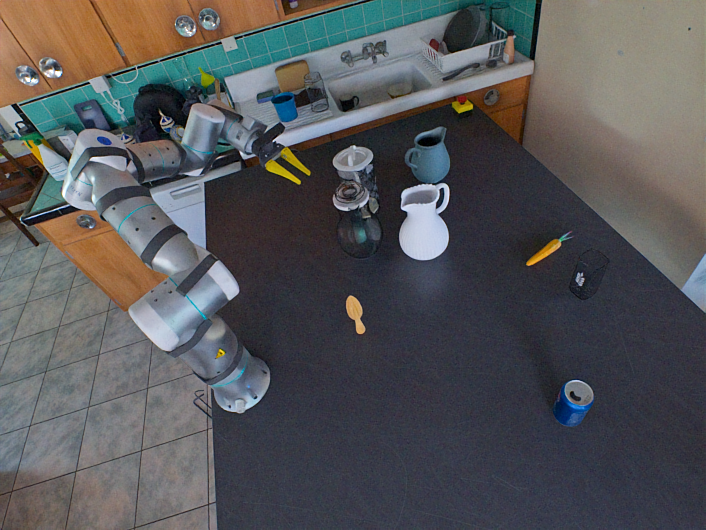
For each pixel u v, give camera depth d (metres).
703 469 0.792
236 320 1.261
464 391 0.990
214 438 1.019
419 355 1.075
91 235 2.070
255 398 1.074
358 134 1.865
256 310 1.274
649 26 1.340
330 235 1.445
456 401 0.977
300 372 1.103
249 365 1.026
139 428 2.054
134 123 2.258
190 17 1.726
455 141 1.696
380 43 2.268
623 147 1.634
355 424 0.982
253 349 1.179
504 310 1.121
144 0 1.642
